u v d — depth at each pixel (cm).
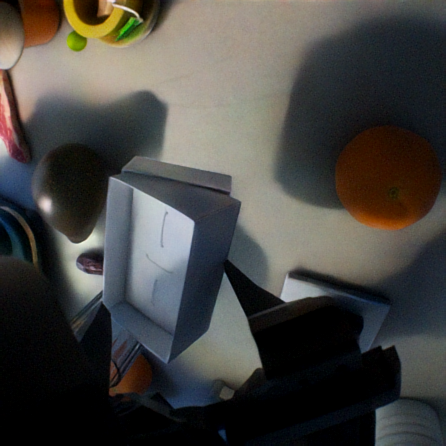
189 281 14.9
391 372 9.0
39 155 31.9
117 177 15.7
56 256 37.3
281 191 24.8
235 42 21.5
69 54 26.1
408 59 18.3
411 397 28.3
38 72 27.9
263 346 10.1
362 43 18.8
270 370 9.3
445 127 19.0
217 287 18.1
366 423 15.4
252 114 23.2
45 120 29.8
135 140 27.3
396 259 23.7
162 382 40.3
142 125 26.5
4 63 22.3
